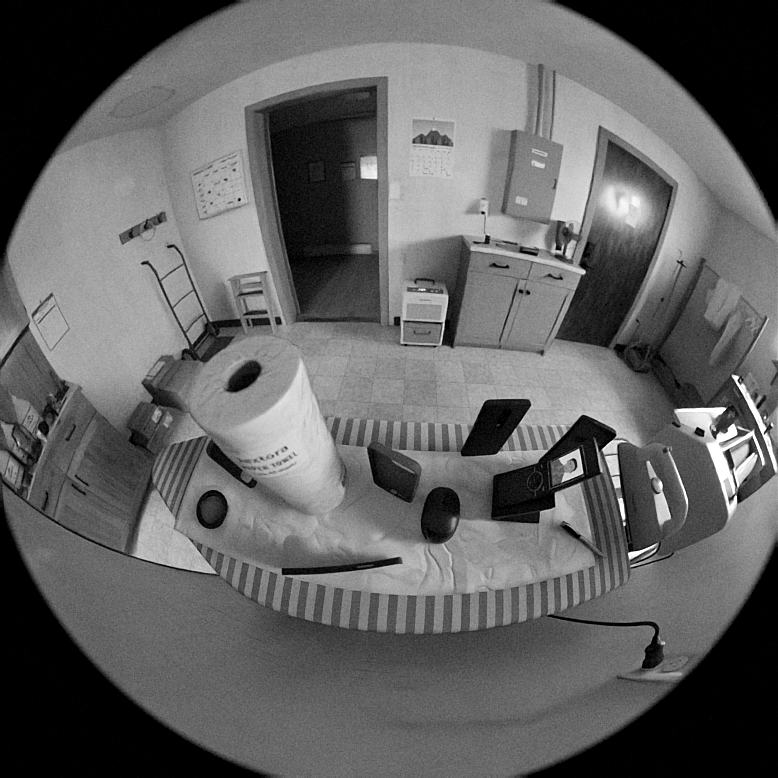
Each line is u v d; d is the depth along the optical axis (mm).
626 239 1251
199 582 419
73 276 481
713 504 183
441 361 1921
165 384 1374
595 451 224
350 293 2721
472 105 820
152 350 1447
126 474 838
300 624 398
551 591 252
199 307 2008
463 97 781
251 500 364
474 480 404
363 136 2278
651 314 1696
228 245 1631
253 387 182
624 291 1618
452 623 240
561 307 1591
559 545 304
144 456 1020
